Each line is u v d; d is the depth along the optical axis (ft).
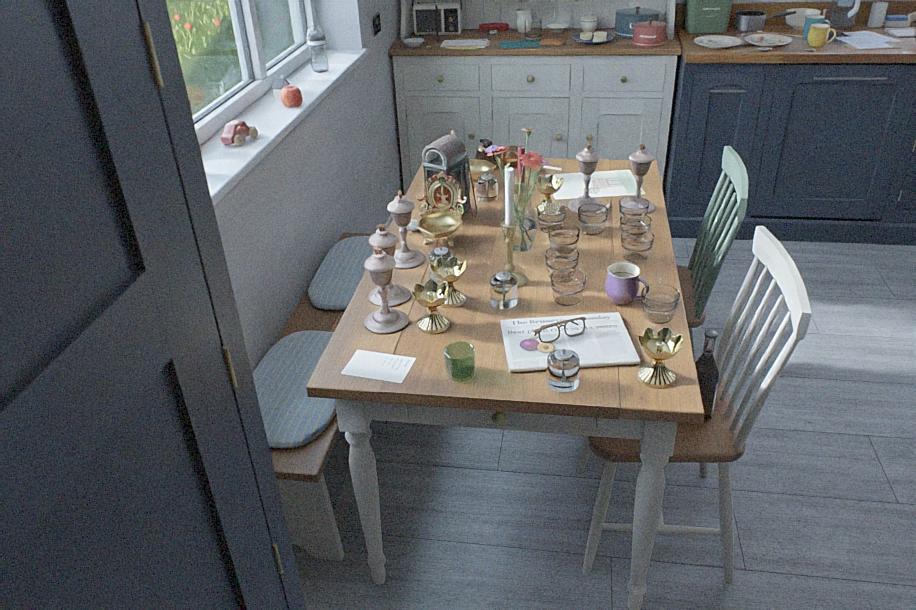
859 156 11.397
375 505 6.308
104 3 1.826
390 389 5.349
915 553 6.931
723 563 6.921
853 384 9.041
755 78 11.006
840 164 11.504
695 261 8.330
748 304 6.353
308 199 8.828
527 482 7.884
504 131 12.496
